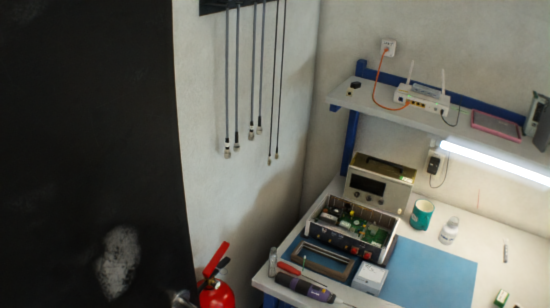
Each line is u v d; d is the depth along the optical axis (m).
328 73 1.503
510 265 1.150
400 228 1.338
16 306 0.443
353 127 1.489
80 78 0.450
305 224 1.345
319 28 1.429
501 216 1.355
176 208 0.729
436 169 1.361
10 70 0.353
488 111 1.161
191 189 1.010
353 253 1.169
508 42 1.063
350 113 1.467
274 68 1.121
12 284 0.431
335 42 1.423
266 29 1.091
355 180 1.414
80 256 0.544
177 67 0.808
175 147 0.669
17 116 0.383
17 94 0.373
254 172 1.325
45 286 0.490
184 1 0.750
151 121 0.596
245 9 0.961
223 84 0.991
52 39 0.390
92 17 0.429
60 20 0.389
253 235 1.491
